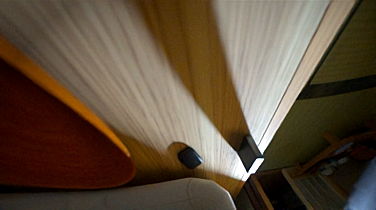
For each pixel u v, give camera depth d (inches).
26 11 3.20
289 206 173.68
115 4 3.18
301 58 4.95
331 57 30.78
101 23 3.28
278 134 43.27
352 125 61.35
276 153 54.90
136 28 3.35
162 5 3.27
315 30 4.63
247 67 4.36
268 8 3.83
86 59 3.54
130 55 3.55
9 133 4.13
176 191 6.86
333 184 77.85
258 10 3.77
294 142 52.57
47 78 2.72
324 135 56.10
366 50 33.91
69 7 3.17
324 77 33.54
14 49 2.62
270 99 5.51
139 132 4.83
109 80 3.78
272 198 128.59
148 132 4.89
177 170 7.29
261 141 7.59
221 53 3.92
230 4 3.54
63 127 4.16
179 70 3.86
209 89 4.36
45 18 3.24
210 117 5.07
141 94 4.03
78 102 2.98
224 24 3.65
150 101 4.18
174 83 4.01
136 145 5.22
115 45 3.44
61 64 3.59
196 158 6.52
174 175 7.65
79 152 4.53
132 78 3.79
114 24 3.29
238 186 13.69
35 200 5.17
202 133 5.56
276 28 4.12
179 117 4.72
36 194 5.29
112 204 5.98
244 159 7.07
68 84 3.80
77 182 4.60
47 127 4.17
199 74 4.03
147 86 3.93
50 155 4.43
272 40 4.23
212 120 5.21
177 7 3.32
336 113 47.80
